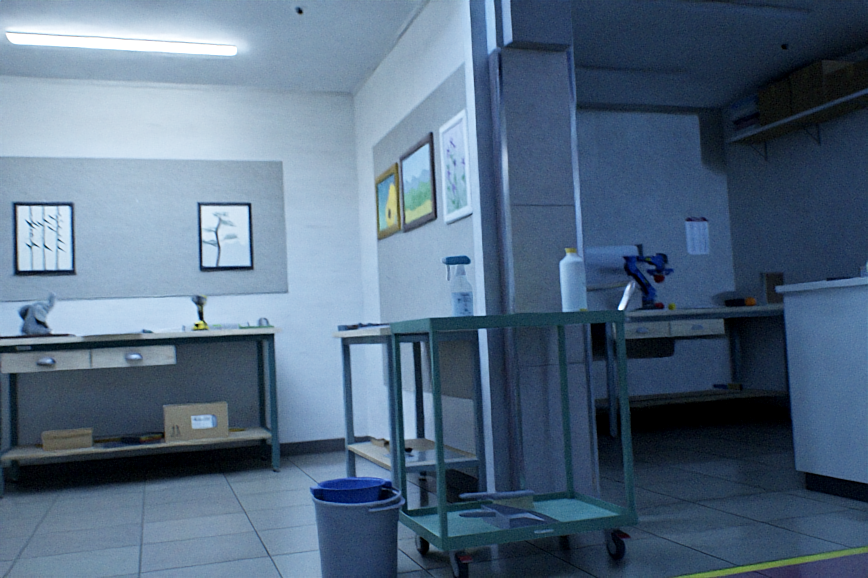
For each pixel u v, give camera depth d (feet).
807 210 20.108
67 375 17.431
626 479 9.096
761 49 18.105
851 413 11.368
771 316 21.384
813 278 19.990
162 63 17.091
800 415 12.268
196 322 16.492
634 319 19.198
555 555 9.355
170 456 17.935
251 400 18.560
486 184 10.969
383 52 16.967
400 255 16.327
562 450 10.736
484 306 11.495
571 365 10.858
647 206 22.028
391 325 9.838
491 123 11.051
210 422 16.388
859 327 11.196
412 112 15.319
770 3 15.491
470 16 11.152
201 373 18.261
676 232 22.249
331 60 17.424
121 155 18.058
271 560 9.758
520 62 10.929
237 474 16.402
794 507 11.134
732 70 19.517
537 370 10.704
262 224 18.854
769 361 21.502
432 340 8.488
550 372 10.759
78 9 14.201
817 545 9.230
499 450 10.771
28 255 17.297
